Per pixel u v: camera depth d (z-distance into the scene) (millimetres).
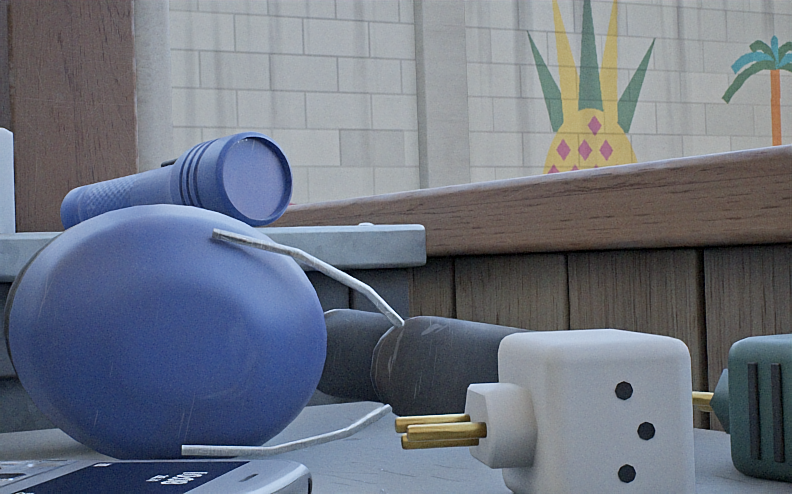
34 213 1525
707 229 551
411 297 793
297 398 442
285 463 356
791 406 374
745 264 561
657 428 333
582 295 653
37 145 1529
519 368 356
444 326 452
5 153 697
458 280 750
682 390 335
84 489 325
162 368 420
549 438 332
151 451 430
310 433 531
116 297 419
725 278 571
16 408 612
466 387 453
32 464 369
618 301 630
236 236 432
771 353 380
